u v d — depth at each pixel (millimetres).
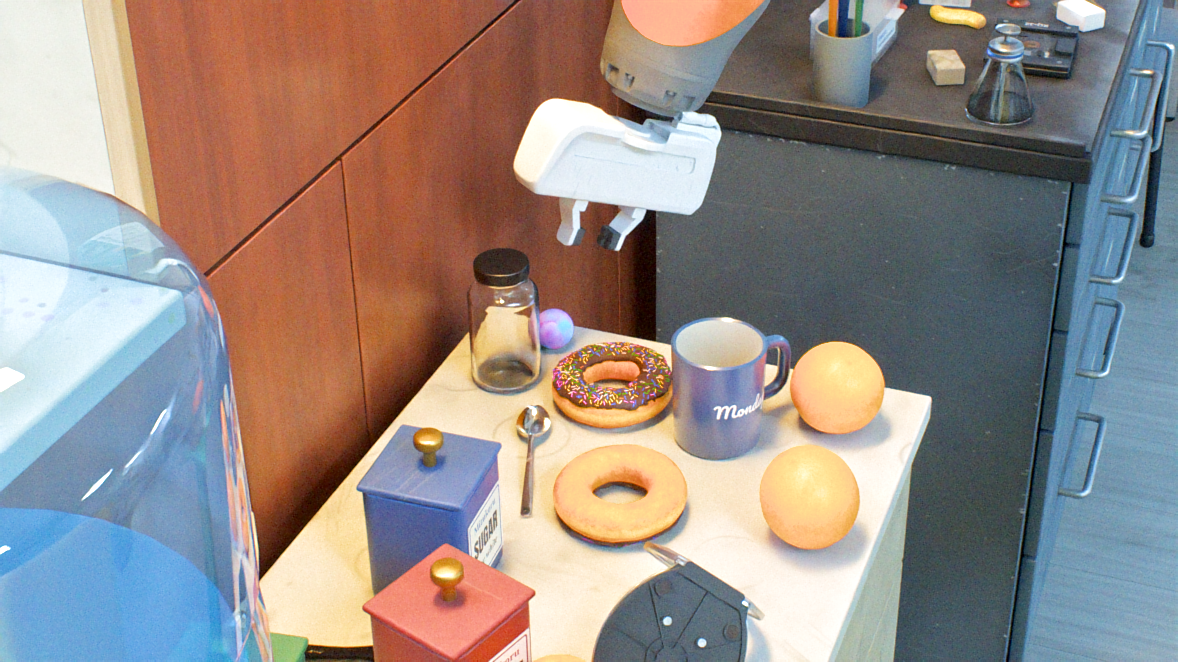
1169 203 3510
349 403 1461
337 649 1216
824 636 1249
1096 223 2048
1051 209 1845
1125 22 2104
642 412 1458
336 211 1381
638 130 1510
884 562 1479
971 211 1880
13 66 1115
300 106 1301
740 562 1320
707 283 2050
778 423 1474
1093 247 2074
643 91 1461
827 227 1955
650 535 1330
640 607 1167
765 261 2006
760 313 2042
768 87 1956
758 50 2045
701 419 1409
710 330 1448
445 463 1258
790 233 1976
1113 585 2519
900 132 1863
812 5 2163
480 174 1639
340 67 1348
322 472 1436
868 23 1892
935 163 1869
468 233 1636
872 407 1424
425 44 1481
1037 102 1913
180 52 1142
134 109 1100
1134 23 2108
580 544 1340
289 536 1401
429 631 1106
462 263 1635
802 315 2022
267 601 1289
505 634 1126
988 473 2032
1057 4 2156
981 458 2026
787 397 1507
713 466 1423
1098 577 2535
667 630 1166
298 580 1308
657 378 1478
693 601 1169
